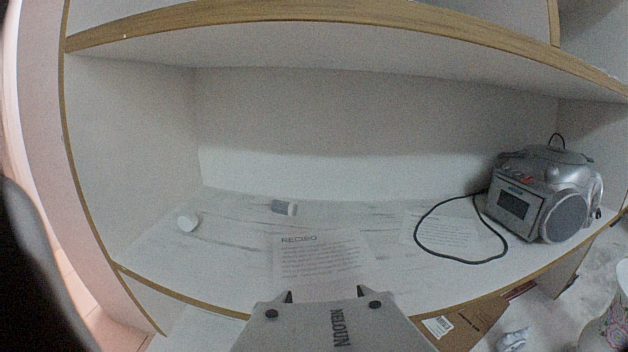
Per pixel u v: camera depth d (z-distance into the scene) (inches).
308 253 9.69
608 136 10.42
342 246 10.57
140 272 4.84
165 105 10.59
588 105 13.01
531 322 7.51
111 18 5.25
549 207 7.98
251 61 11.05
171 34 4.12
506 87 15.43
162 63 9.61
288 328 1.98
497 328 8.23
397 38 5.17
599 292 6.50
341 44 6.43
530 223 8.75
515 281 6.35
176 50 6.29
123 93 6.86
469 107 16.11
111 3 4.99
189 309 8.57
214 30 4.36
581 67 4.96
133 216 6.83
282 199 15.41
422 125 15.94
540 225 8.21
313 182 15.84
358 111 15.37
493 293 6.19
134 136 7.75
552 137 17.27
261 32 4.94
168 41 4.78
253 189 15.54
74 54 3.59
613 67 9.75
